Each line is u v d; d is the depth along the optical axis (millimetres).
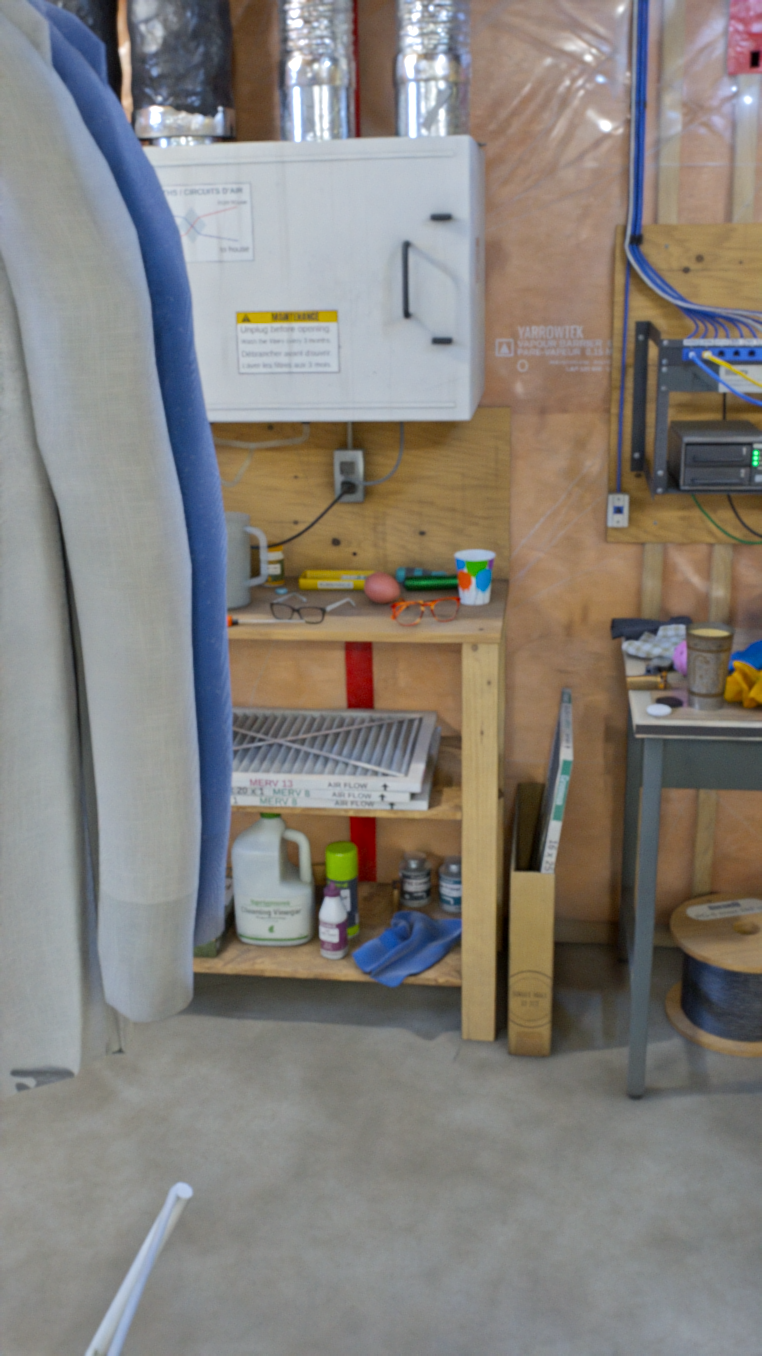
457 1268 2039
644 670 2413
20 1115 2426
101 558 698
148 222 728
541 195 2488
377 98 2469
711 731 2151
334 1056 2585
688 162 2443
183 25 2161
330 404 2181
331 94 2197
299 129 2215
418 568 2692
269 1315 1956
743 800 2817
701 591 2699
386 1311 1959
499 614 2461
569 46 2395
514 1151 2301
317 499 2711
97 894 805
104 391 660
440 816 2475
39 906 799
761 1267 2021
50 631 720
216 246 2124
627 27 2369
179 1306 1976
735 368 2223
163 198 746
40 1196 2215
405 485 2676
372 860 2976
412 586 2618
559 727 2710
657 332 2276
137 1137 2361
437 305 2108
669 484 2377
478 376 2354
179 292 733
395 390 2160
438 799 2524
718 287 2469
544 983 2513
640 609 2749
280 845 2672
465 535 2693
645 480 2604
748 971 2488
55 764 751
